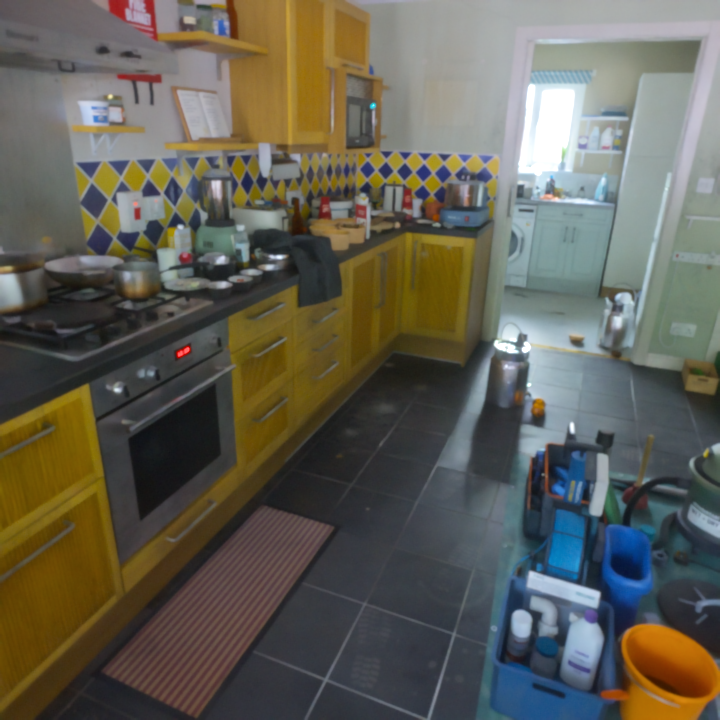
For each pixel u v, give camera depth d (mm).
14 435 1231
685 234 3580
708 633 1770
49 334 1556
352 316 3013
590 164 5694
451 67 3760
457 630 1788
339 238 2777
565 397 3414
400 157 4081
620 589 1703
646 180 5070
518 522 2294
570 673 1600
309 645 1720
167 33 2164
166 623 1774
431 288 3706
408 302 3798
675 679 1544
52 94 1823
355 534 2200
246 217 2703
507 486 2530
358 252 2894
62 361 1405
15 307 1577
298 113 2676
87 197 2019
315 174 3624
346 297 2876
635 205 5170
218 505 2158
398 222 3626
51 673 1511
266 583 1942
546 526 2158
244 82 2640
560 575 1756
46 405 1293
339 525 2244
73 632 1494
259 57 2572
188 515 1892
